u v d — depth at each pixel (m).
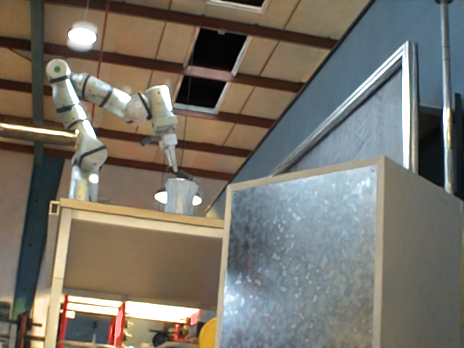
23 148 17.190
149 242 2.807
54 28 12.649
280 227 1.849
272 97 14.495
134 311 16.811
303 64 13.365
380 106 3.198
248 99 14.605
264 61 13.322
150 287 3.857
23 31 12.789
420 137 3.891
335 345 1.648
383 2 4.812
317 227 1.773
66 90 3.226
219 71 13.773
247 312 1.844
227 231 1.965
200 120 15.592
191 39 12.808
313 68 13.490
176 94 14.650
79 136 3.206
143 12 12.027
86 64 13.707
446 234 1.887
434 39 3.977
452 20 3.785
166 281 3.634
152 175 17.796
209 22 12.234
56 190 17.266
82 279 3.792
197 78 14.111
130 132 16.385
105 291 4.131
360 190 1.720
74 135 2.146
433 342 1.756
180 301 4.268
